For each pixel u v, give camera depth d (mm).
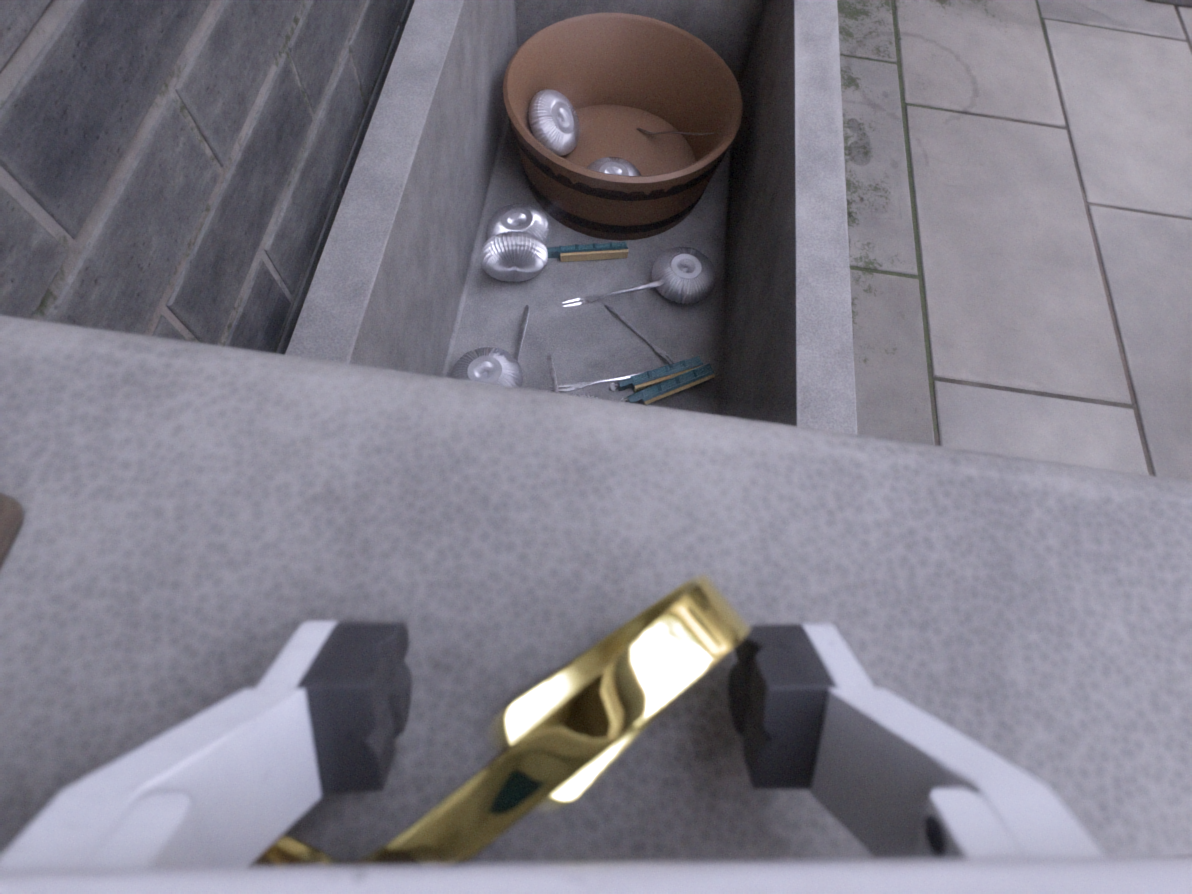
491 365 770
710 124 916
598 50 927
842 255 579
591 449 126
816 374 527
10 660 103
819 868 51
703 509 123
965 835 62
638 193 801
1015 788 67
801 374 526
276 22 478
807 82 666
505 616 112
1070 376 1100
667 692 71
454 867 51
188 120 401
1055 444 1044
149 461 118
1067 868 51
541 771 71
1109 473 134
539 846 99
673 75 937
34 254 305
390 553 115
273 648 107
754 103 875
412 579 113
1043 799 66
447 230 736
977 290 1158
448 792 101
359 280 529
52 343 126
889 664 114
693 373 798
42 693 102
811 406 515
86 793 63
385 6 671
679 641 74
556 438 126
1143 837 106
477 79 778
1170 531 128
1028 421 1057
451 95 678
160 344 129
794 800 104
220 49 419
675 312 868
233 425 122
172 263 400
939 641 116
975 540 124
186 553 112
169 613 108
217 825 73
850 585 119
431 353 740
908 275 1164
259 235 494
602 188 795
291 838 89
